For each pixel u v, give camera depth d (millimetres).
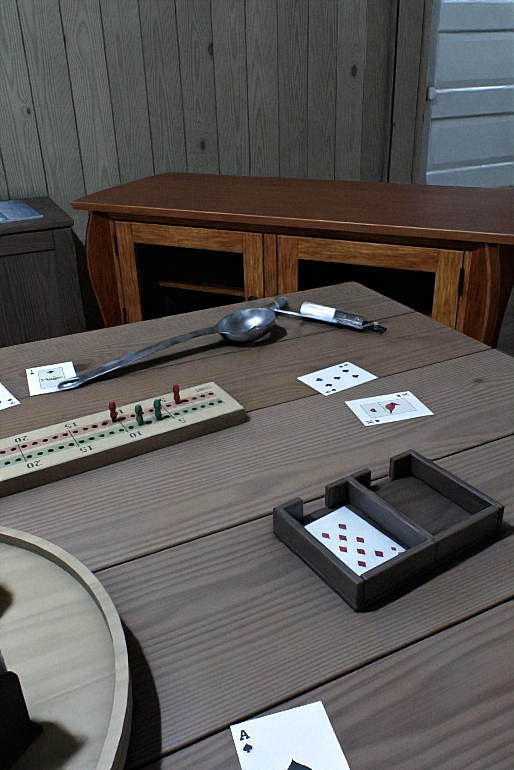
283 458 712
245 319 1033
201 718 437
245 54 2510
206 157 2601
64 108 2311
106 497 658
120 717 386
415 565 535
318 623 506
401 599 526
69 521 626
